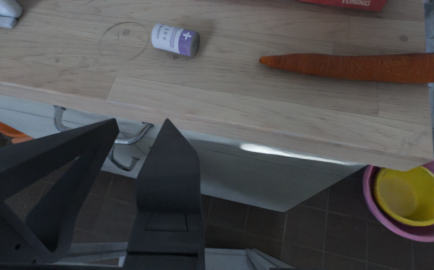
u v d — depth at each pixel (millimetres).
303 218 969
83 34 302
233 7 296
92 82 273
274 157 386
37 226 106
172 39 255
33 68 288
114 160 527
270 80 254
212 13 296
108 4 318
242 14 291
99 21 308
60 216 105
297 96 244
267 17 286
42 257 96
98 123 131
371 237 923
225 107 247
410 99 233
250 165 456
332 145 230
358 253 907
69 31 306
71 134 112
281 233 956
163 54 279
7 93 314
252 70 260
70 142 106
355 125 228
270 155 382
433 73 216
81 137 113
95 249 631
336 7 282
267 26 281
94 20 309
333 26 273
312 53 240
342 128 228
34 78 283
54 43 300
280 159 388
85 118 431
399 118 227
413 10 271
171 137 109
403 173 959
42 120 514
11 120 582
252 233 965
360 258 900
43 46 300
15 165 81
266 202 792
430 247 895
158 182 72
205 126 261
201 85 259
